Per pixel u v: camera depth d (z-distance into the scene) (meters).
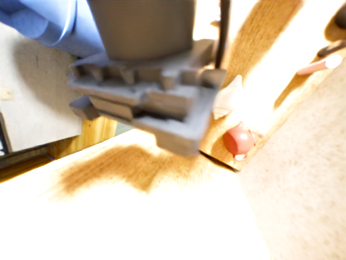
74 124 1.712
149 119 0.052
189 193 0.229
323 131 0.201
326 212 0.151
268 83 0.280
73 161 0.192
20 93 1.065
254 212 0.249
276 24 0.247
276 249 0.181
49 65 1.153
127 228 0.140
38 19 0.501
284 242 0.176
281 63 0.262
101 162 0.212
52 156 2.470
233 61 0.291
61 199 0.140
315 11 0.224
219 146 0.367
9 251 0.095
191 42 0.060
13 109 1.073
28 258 0.096
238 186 0.322
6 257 0.092
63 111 1.483
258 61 0.275
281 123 0.295
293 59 0.254
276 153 0.271
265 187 0.254
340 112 0.192
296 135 0.246
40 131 1.356
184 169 0.294
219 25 0.053
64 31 0.551
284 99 0.279
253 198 0.270
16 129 1.157
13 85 1.004
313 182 0.179
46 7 0.456
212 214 0.205
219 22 0.052
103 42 0.057
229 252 0.160
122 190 0.180
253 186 0.288
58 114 1.446
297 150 0.228
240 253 0.165
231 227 0.197
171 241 0.145
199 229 0.173
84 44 0.663
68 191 0.150
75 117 1.673
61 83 1.318
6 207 0.117
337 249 0.130
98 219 0.137
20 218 0.114
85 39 0.641
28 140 1.292
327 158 0.178
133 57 0.053
